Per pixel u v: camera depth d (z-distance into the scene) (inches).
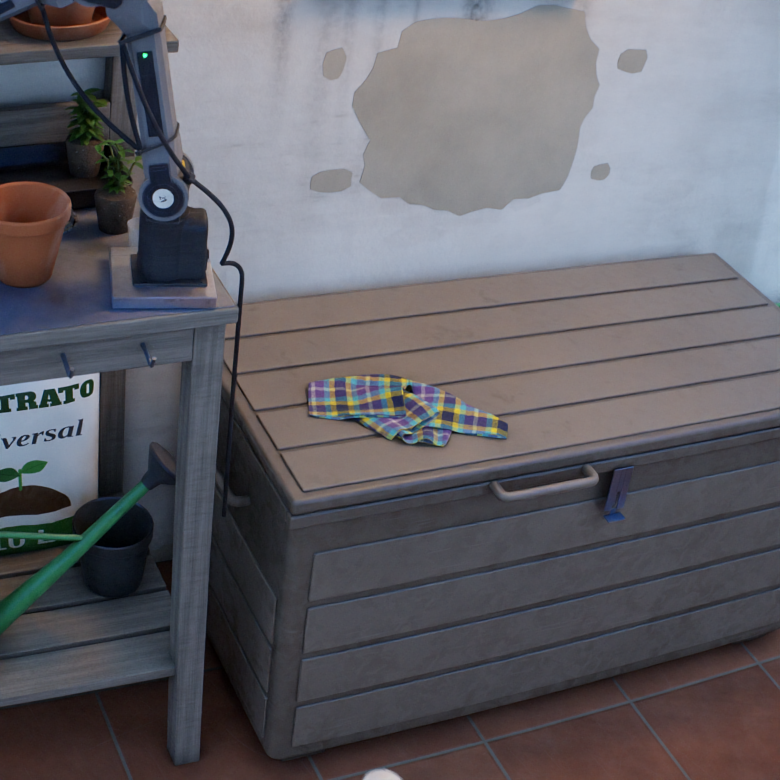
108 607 88.14
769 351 97.14
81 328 67.81
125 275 70.95
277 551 81.59
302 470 79.04
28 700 81.09
